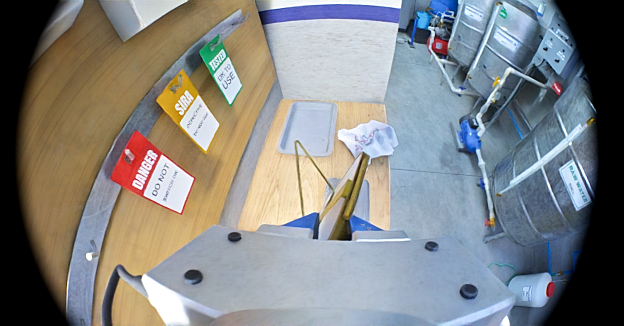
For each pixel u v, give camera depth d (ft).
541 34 1.500
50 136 0.212
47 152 0.202
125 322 0.371
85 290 0.245
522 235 1.969
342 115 2.190
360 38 1.620
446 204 3.985
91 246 0.343
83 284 0.248
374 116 2.123
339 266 0.180
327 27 1.589
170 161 0.754
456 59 5.551
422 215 3.985
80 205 0.333
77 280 0.228
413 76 6.744
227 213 1.474
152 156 0.646
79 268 0.258
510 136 4.354
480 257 3.014
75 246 0.270
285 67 2.125
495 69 3.391
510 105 4.245
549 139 1.392
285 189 1.790
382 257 0.191
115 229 0.484
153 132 0.704
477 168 4.283
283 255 0.201
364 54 1.772
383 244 0.220
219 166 1.280
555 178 1.207
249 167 1.827
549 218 1.294
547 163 1.414
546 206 1.377
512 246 2.794
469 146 4.155
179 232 0.886
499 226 3.238
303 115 2.251
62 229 0.235
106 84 0.416
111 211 0.470
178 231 0.879
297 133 2.115
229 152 1.395
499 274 2.559
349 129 2.067
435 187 4.286
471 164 4.392
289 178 1.847
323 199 1.688
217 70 1.009
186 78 0.783
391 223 4.038
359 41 1.652
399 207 4.206
